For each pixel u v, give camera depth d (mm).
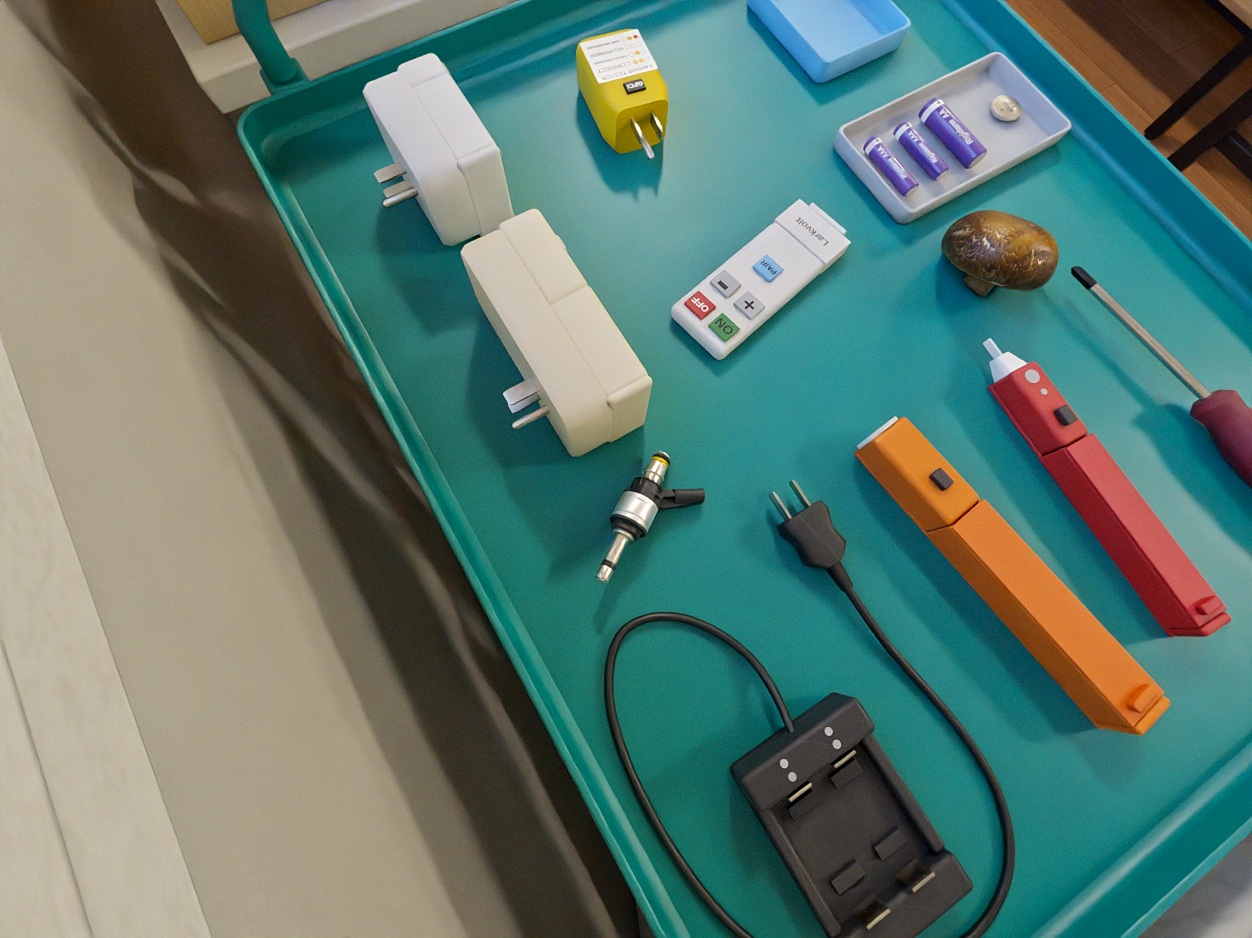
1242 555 315
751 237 360
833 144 380
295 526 351
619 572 298
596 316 275
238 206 705
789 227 351
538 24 397
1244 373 347
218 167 718
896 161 364
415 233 351
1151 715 265
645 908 238
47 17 421
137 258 343
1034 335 349
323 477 452
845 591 293
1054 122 387
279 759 219
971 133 369
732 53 404
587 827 681
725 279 336
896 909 243
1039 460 326
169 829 144
